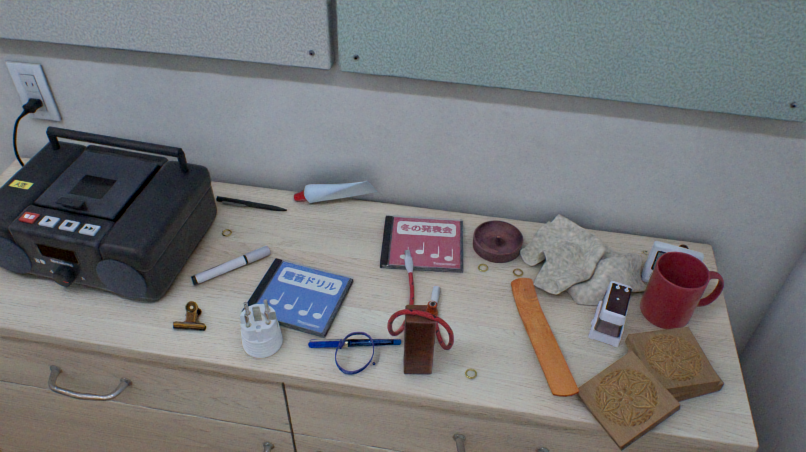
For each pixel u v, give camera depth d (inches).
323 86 43.93
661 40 36.68
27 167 43.91
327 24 39.60
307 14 39.30
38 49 45.75
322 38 40.22
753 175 42.88
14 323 40.48
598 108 41.57
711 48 36.48
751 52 36.22
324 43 40.43
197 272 43.95
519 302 42.39
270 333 38.10
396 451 42.83
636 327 41.26
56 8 41.87
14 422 50.20
